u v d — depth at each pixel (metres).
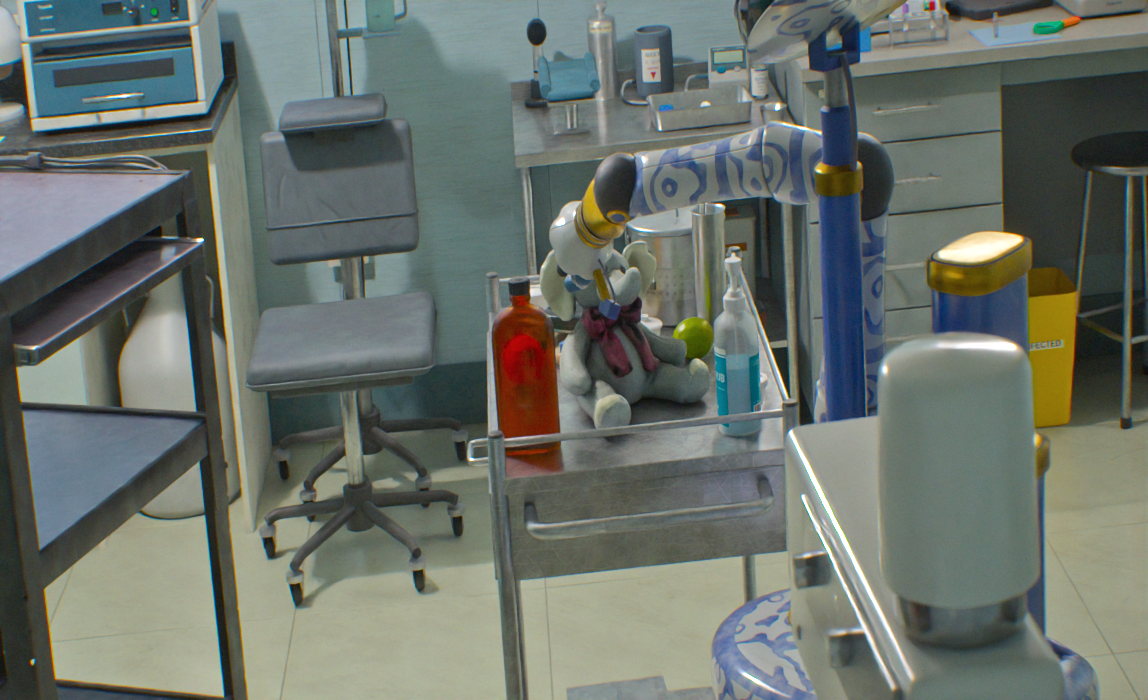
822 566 0.907
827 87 2.632
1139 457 5.635
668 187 2.866
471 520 5.657
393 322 5.326
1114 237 6.194
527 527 3.204
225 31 5.994
